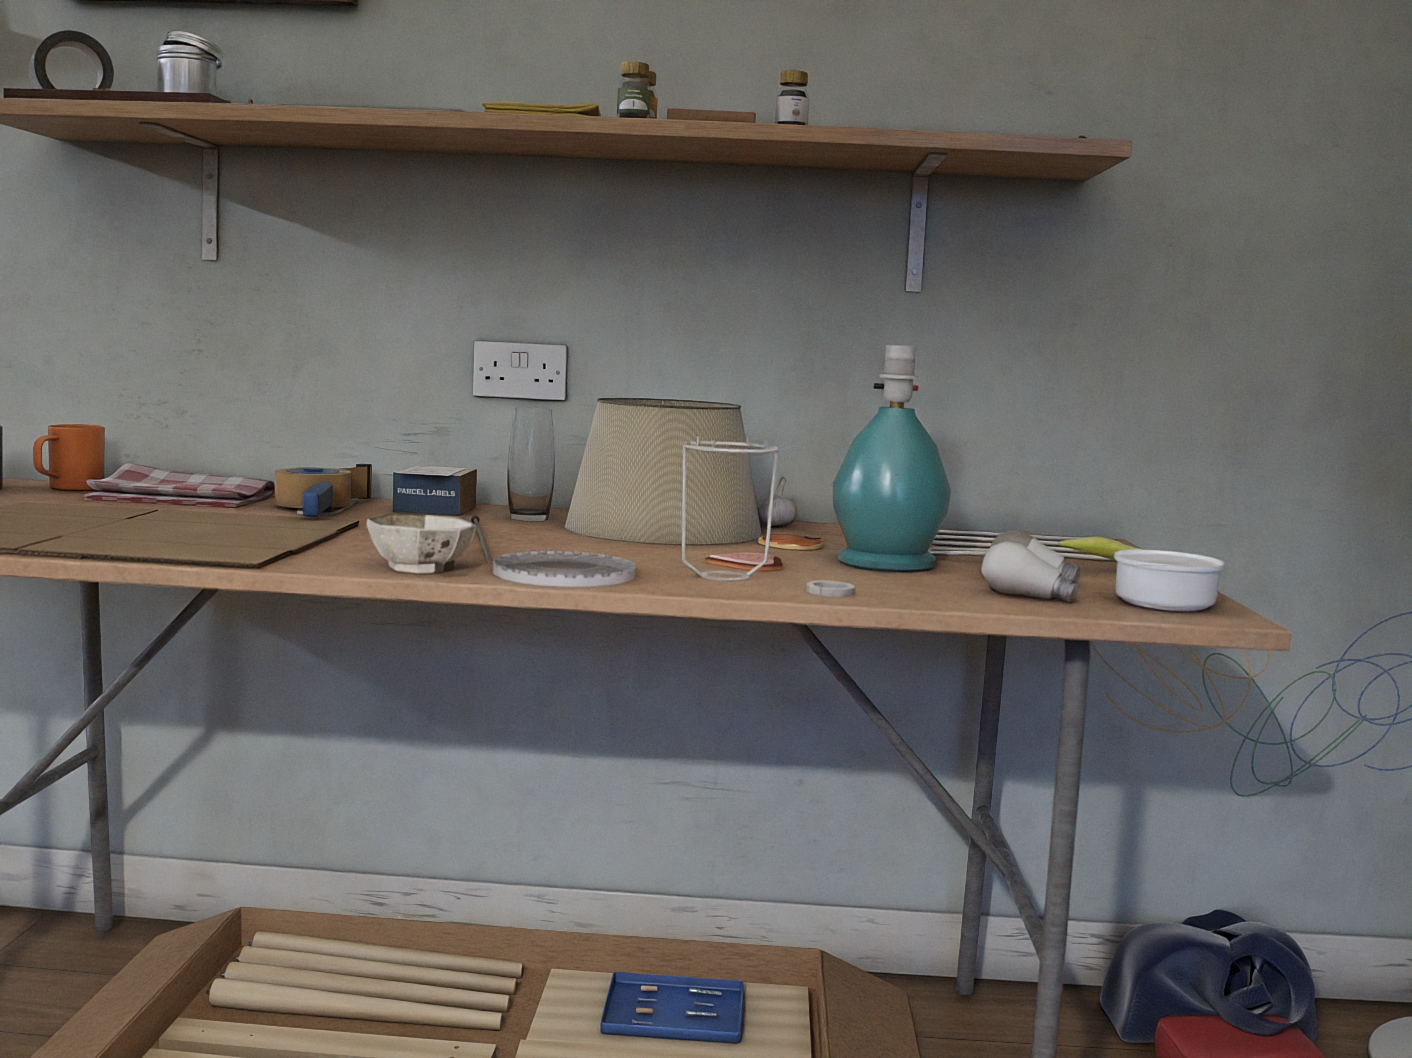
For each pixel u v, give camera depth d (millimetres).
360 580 1430
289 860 2221
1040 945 1562
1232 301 2023
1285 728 2105
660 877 2191
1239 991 1968
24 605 2186
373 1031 1913
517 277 2074
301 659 2173
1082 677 1480
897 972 2182
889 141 1767
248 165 2072
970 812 2149
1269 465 2052
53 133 2000
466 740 2177
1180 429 2052
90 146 2081
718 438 1812
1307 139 1986
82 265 2106
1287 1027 1901
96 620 2070
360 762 2191
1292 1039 1866
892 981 2157
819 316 2058
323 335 2101
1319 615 2079
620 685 2151
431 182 2061
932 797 2149
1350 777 2110
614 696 2154
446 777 2187
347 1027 1919
